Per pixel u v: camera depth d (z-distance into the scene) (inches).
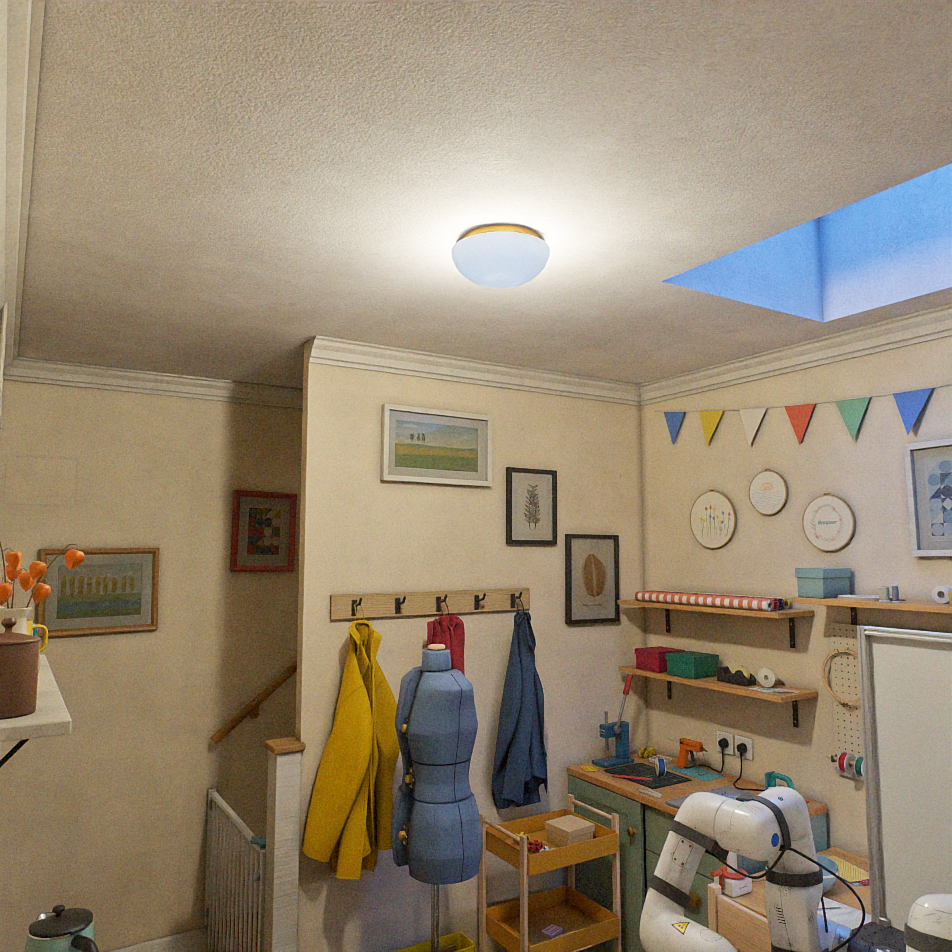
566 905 121.10
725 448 130.16
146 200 68.13
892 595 97.09
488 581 126.59
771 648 120.41
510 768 120.43
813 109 54.17
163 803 131.54
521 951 104.23
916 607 93.21
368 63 48.97
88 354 121.81
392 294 93.35
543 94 52.34
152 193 66.80
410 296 94.10
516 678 122.00
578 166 62.19
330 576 112.26
